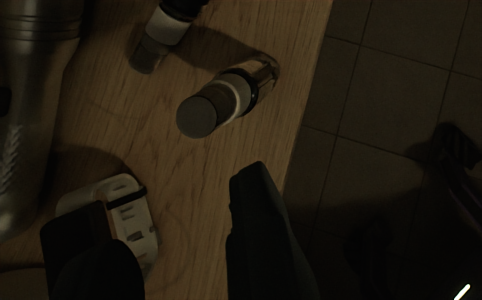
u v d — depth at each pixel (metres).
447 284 0.886
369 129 1.200
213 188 0.328
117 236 0.324
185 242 0.330
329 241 1.211
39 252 0.337
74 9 0.309
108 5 0.333
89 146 0.335
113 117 0.333
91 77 0.334
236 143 0.326
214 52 0.327
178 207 0.330
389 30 1.193
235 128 0.326
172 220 0.330
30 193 0.317
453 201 1.184
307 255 1.216
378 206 1.200
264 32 0.324
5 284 0.323
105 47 0.333
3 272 0.339
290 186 1.218
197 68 0.328
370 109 1.199
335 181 1.208
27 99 0.304
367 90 1.199
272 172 0.324
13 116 0.303
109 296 0.129
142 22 0.331
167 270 0.331
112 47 0.333
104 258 0.133
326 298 1.213
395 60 1.192
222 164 0.327
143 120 0.331
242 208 0.128
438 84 1.184
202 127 0.208
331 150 1.209
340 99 1.205
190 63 0.328
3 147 0.305
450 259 1.186
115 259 0.137
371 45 1.197
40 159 0.317
